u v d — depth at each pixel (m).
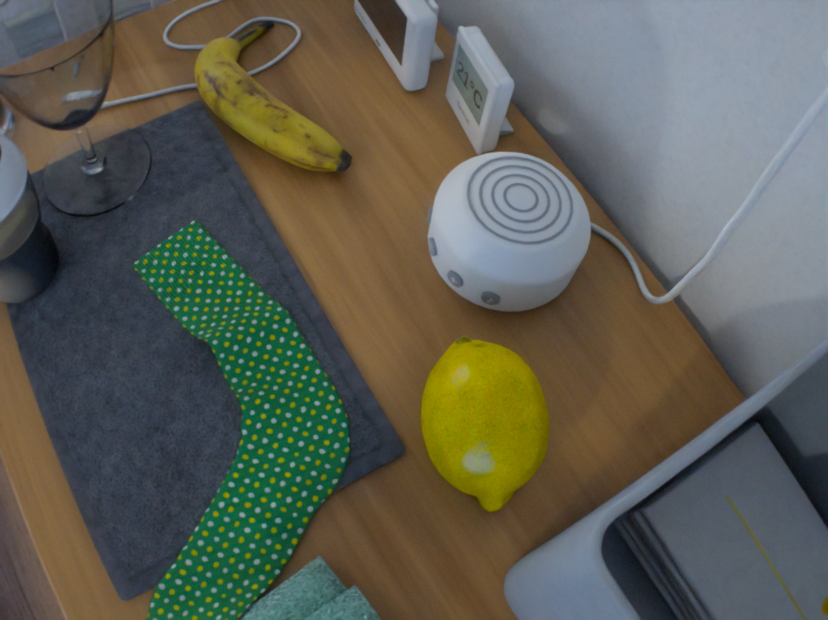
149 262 0.486
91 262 0.484
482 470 0.392
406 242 0.521
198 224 0.504
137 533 0.404
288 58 0.596
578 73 0.526
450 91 0.575
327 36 0.613
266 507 0.418
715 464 0.420
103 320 0.465
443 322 0.494
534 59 0.566
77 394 0.439
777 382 0.312
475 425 0.390
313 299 0.488
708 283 0.501
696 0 0.389
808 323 0.424
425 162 0.556
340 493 0.434
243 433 0.435
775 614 0.377
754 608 0.379
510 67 0.602
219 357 0.449
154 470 0.423
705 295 0.510
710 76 0.410
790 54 0.347
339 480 0.432
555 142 0.596
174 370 0.454
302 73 0.589
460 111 0.568
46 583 1.052
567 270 0.463
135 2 0.774
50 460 0.421
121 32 0.598
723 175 0.441
